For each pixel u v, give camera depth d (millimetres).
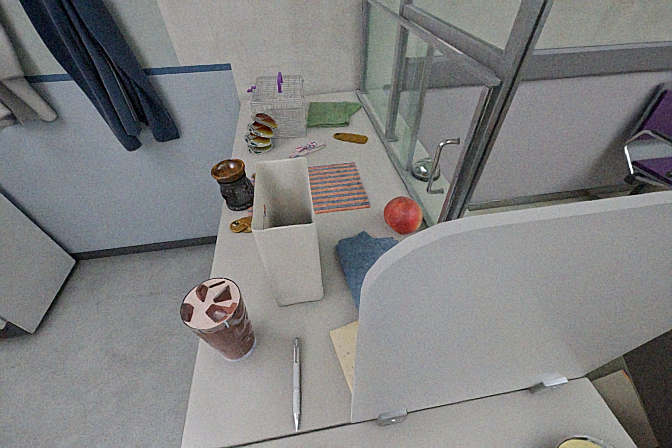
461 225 133
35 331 1487
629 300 233
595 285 199
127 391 1287
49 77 1114
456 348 248
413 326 198
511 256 153
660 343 948
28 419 1216
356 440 414
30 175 1376
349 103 1198
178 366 1359
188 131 1350
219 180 688
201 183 1562
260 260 644
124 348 1421
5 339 1459
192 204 1651
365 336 197
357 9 1122
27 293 1441
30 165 1342
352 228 710
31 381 1320
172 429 1186
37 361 1382
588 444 391
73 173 1404
